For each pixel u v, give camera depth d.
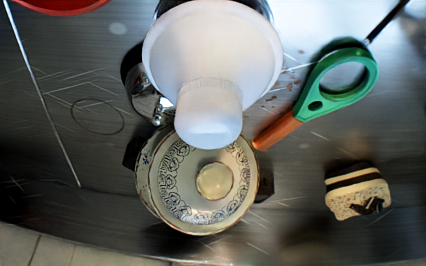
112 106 0.343
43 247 0.426
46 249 0.423
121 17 0.270
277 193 0.391
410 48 0.220
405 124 0.271
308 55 0.251
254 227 0.404
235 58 0.132
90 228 0.434
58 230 0.434
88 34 0.290
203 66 0.134
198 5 0.140
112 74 0.314
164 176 0.253
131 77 0.276
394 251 0.320
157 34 0.152
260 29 0.138
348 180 0.309
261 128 0.317
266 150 0.338
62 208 0.464
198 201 0.242
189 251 0.392
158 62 0.150
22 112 0.392
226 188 0.237
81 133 0.390
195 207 0.242
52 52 0.314
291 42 0.248
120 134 0.373
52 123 0.393
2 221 0.449
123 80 0.306
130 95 0.275
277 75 0.152
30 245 0.428
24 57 0.328
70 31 0.292
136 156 0.346
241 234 0.400
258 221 0.411
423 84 0.237
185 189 0.245
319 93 0.258
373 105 0.266
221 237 0.401
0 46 0.326
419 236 0.323
